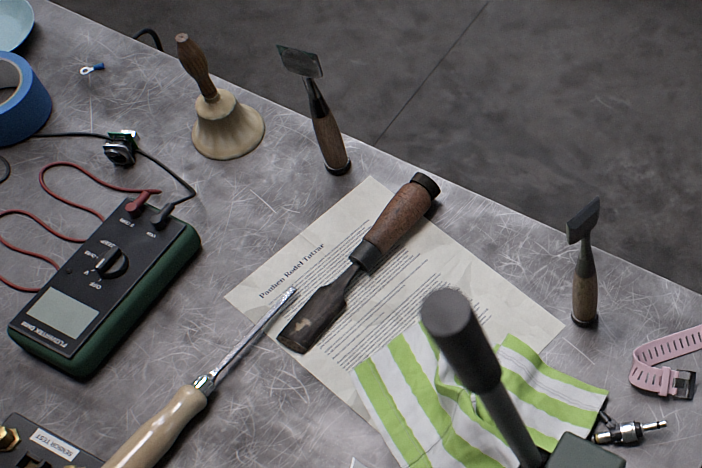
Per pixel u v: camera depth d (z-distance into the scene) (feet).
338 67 7.848
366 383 3.335
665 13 8.295
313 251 3.592
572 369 3.406
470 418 3.122
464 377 1.836
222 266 3.547
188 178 3.729
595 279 3.256
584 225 2.991
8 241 3.560
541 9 8.256
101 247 3.403
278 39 7.966
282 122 3.879
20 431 3.164
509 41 8.063
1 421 3.225
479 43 8.038
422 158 7.447
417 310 3.491
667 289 3.580
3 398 3.264
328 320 3.426
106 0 8.094
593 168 7.470
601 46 8.080
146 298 3.394
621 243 7.144
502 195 7.312
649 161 7.526
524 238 3.662
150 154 3.776
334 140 3.603
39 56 3.991
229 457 3.198
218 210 3.664
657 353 3.430
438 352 3.337
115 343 3.346
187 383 3.319
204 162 3.769
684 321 3.518
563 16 8.227
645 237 7.179
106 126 3.833
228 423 3.255
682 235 7.201
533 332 3.467
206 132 3.725
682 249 7.142
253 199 3.695
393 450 3.224
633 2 8.342
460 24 8.133
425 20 8.138
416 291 3.528
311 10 8.138
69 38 4.045
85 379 3.310
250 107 3.879
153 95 3.918
